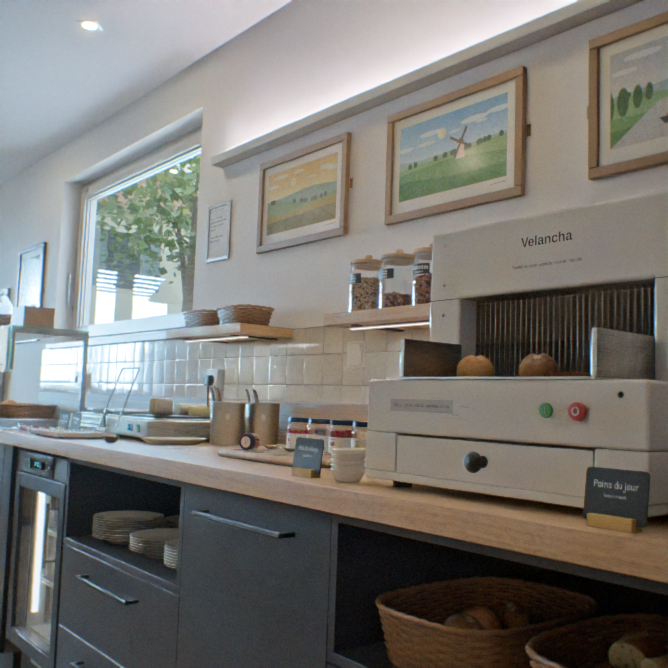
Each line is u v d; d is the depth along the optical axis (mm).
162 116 3655
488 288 1460
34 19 3097
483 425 1238
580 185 1854
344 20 2625
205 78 3357
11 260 5304
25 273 5007
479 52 2064
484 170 2075
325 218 2596
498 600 1567
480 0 2152
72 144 4566
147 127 3775
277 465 1801
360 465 1481
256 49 3050
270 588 1537
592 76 1828
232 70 3182
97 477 2449
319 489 1409
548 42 1960
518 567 1714
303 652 1441
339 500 1364
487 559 1649
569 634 1312
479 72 2133
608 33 1804
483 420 1239
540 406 1151
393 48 2419
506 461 1199
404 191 2309
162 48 3321
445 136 2197
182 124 3584
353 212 2504
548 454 1141
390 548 1474
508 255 1429
